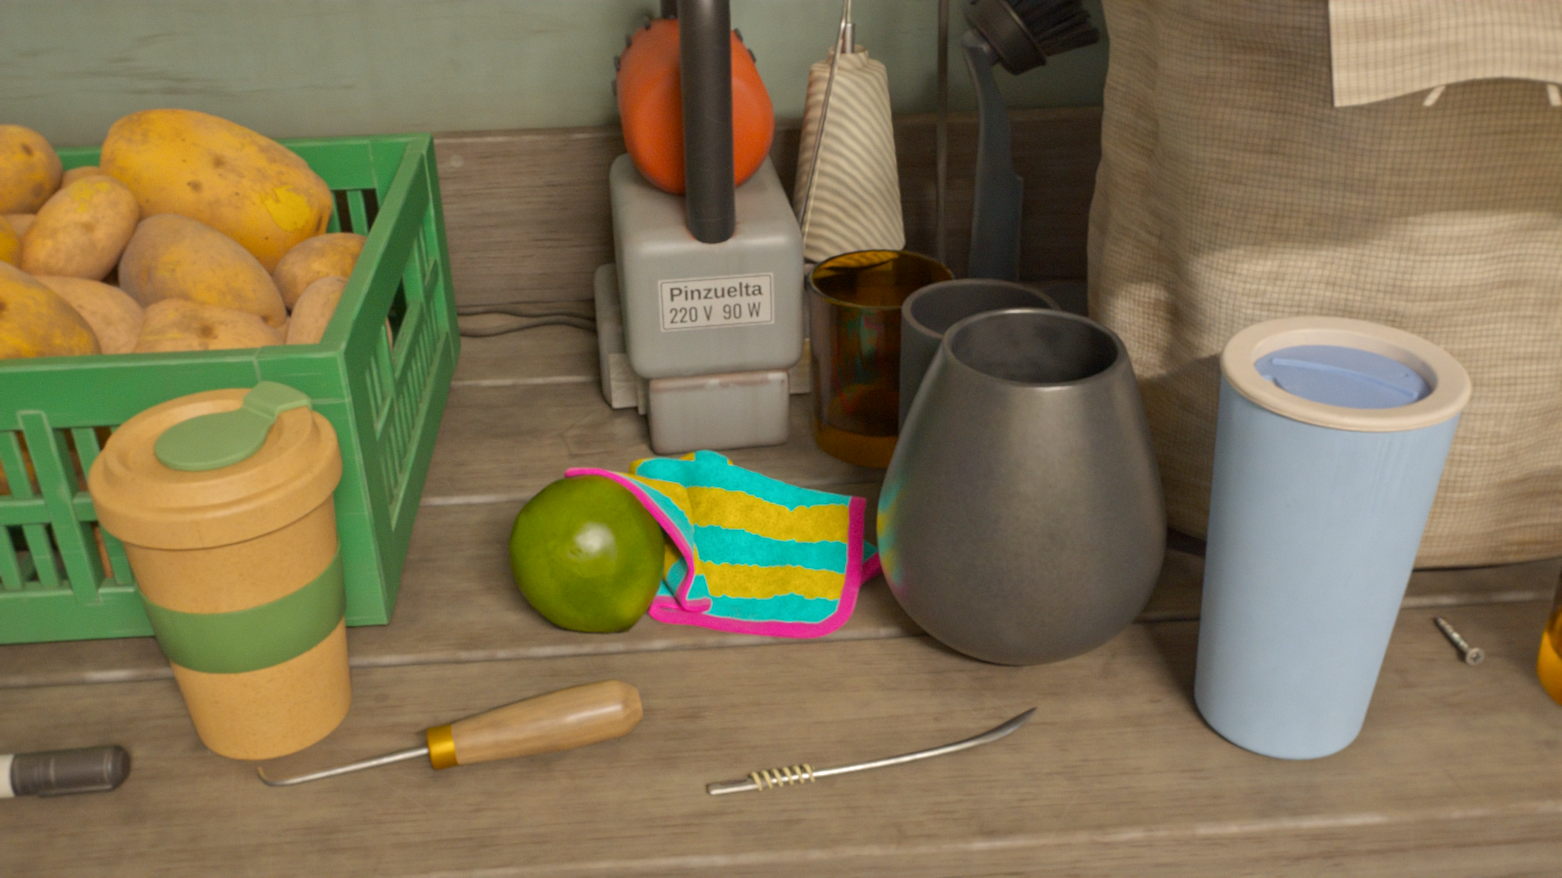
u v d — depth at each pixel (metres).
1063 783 0.610
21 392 0.628
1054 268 1.049
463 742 0.615
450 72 0.979
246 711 0.614
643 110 0.798
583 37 0.973
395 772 0.623
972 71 0.791
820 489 0.814
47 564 0.675
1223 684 0.616
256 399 0.606
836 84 0.836
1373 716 0.643
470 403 0.908
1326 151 0.610
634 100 0.801
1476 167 0.602
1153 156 0.678
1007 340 0.679
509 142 0.976
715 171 0.762
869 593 0.728
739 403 0.835
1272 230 0.637
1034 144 1.003
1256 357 0.583
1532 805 0.596
